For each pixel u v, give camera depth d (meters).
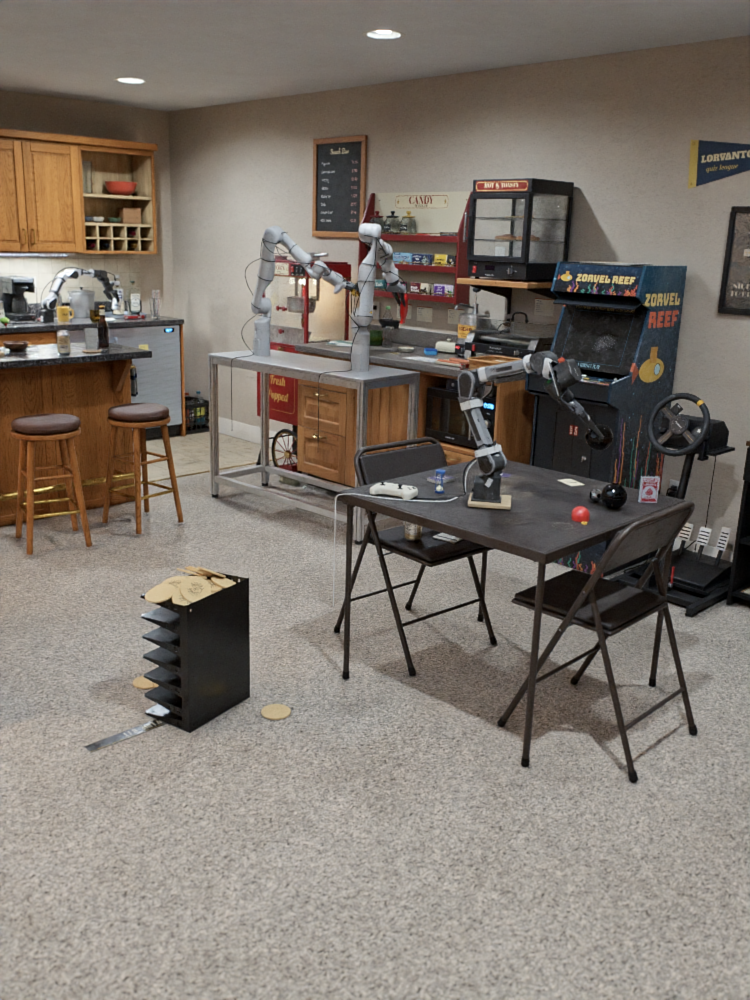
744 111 4.170
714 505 4.593
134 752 2.893
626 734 2.806
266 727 3.062
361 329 4.900
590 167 4.765
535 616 2.739
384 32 4.325
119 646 3.624
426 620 3.956
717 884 2.372
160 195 7.426
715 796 2.751
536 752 2.960
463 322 5.267
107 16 4.104
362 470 3.502
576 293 4.543
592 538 2.815
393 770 2.836
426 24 4.077
